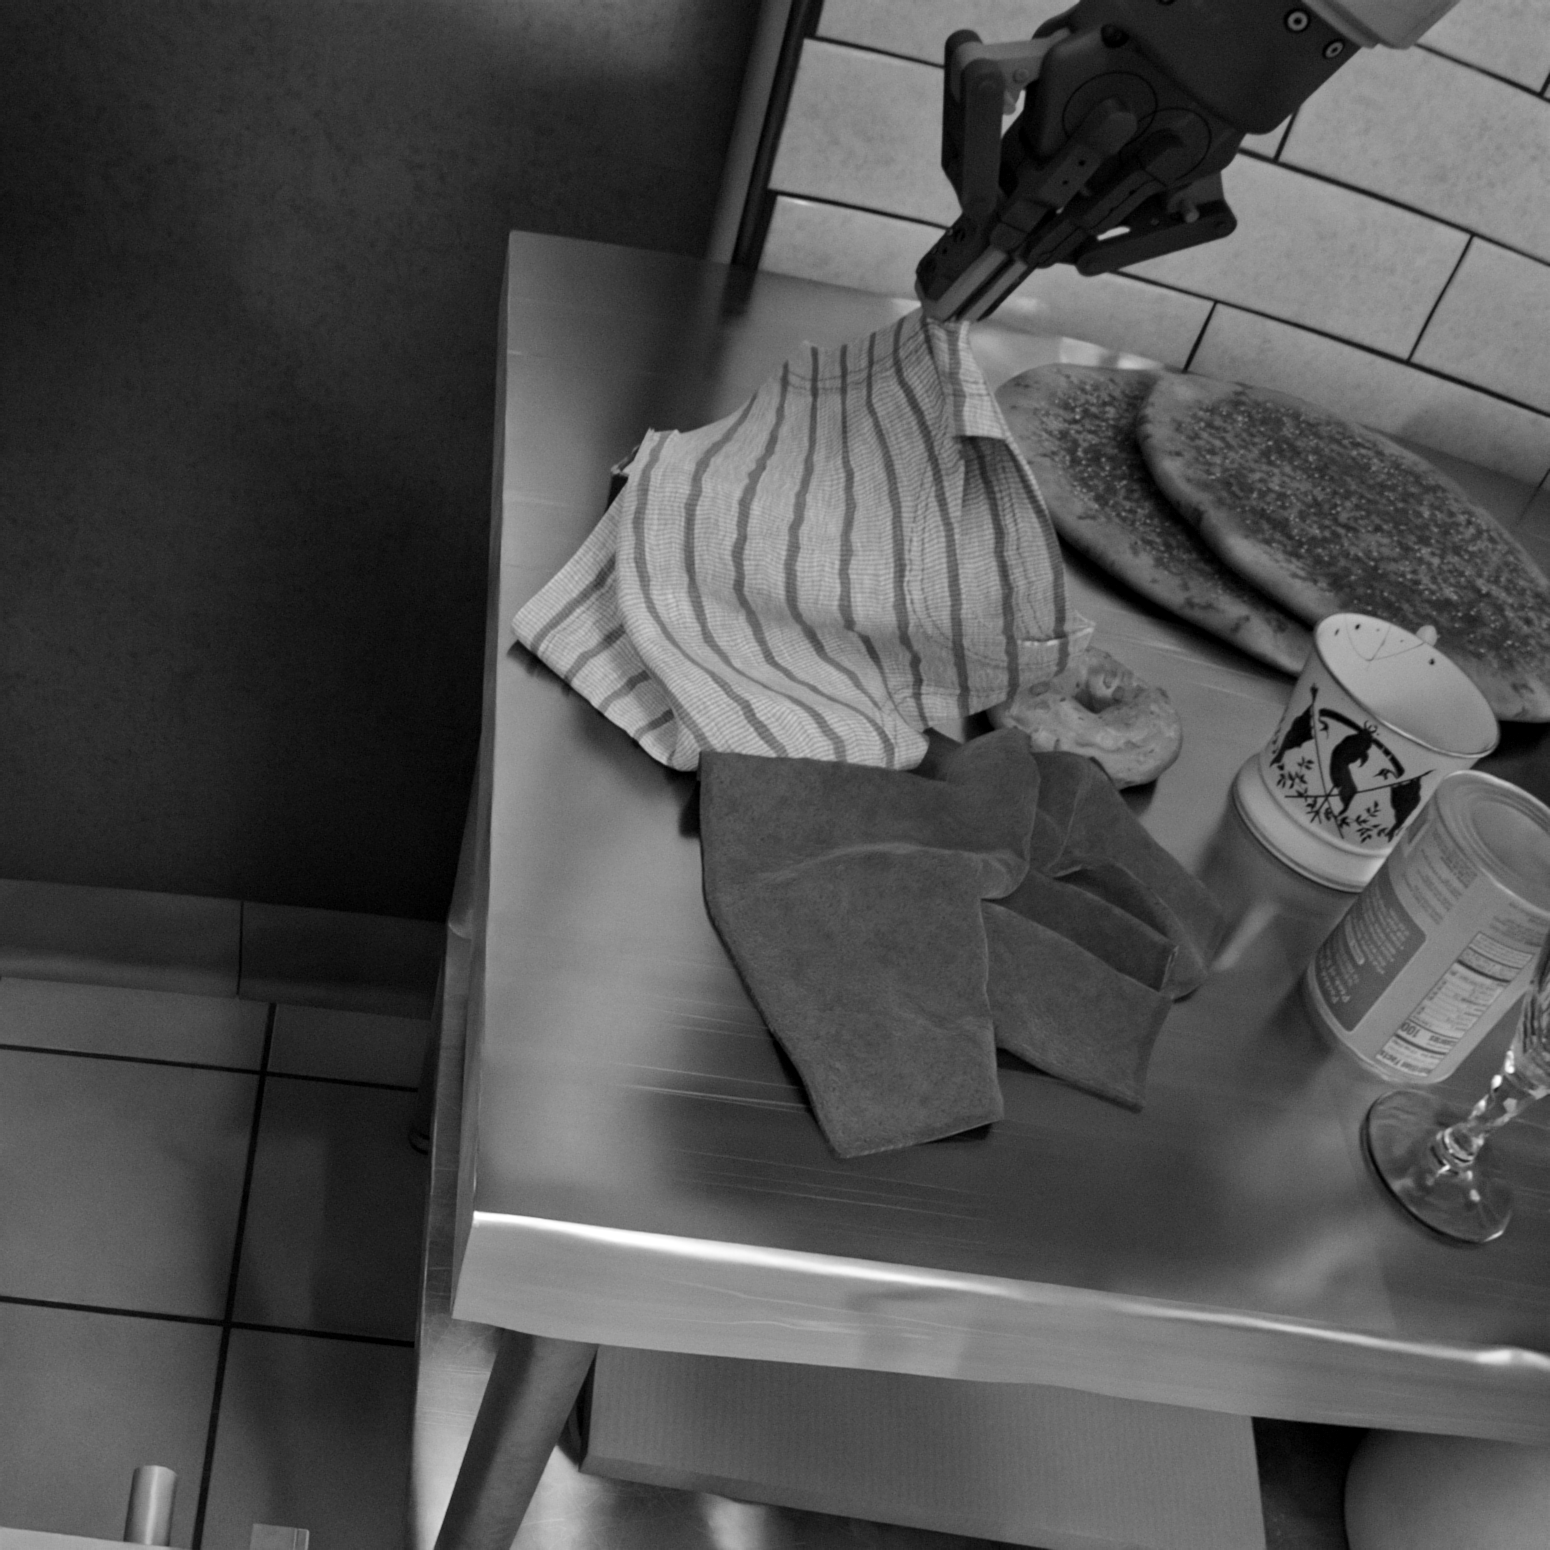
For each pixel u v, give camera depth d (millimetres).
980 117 394
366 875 1561
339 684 1358
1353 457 784
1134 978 564
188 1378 1476
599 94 887
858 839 582
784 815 588
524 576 671
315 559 1246
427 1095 1541
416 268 1015
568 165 935
